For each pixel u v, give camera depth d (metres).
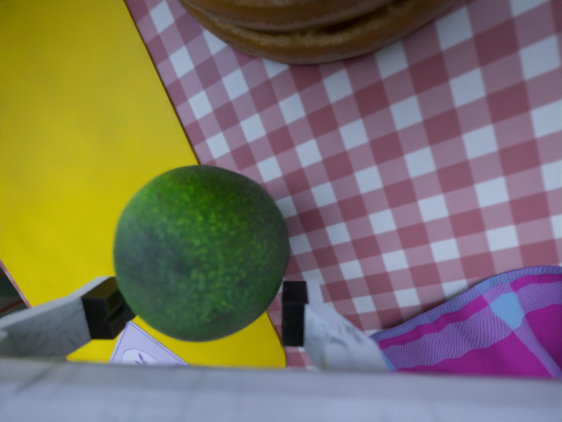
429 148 0.104
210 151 0.132
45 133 0.159
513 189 0.100
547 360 0.099
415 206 0.112
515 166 0.097
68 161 0.161
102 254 0.179
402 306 0.128
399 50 0.097
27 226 0.193
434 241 0.114
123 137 0.143
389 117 0.104
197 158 0.136
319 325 0.068
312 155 0.118
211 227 0.058
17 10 0.137
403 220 0.115
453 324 0.112
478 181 0.102
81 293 0.081
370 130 0.108
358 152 0.112
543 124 0.091
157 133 0.136
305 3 0.070
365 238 0.123
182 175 0.067
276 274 0.075
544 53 0.086
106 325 0.081
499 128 0.095
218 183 0.067
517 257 0.107
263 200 0.076
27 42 0.142
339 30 0.086
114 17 0.123
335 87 0.107
